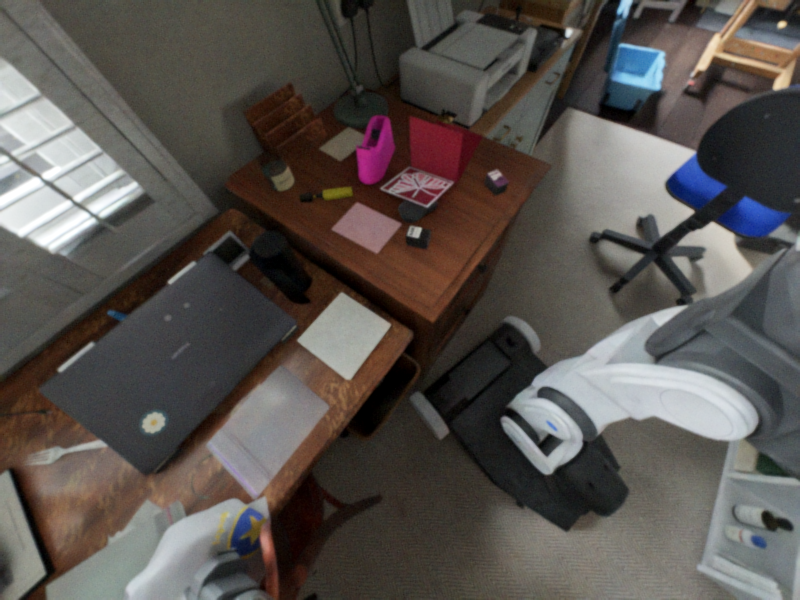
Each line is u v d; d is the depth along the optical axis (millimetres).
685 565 1013
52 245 602
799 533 1021
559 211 1749
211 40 653
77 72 496
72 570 479
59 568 490
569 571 1013
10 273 560
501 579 1007
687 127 2082
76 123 528
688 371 332
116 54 551
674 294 1483
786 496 967
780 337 230
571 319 1435
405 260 660
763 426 301
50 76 479
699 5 2926
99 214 656
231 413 596
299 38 801
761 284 284
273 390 615
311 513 732
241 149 832
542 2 1378
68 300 656
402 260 660
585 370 482
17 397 620
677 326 361
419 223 707
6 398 620
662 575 1002
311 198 751
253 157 873
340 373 614
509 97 1070
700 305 362
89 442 577
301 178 787
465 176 777
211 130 746
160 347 572
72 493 539
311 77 888
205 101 703
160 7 565
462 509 1099
